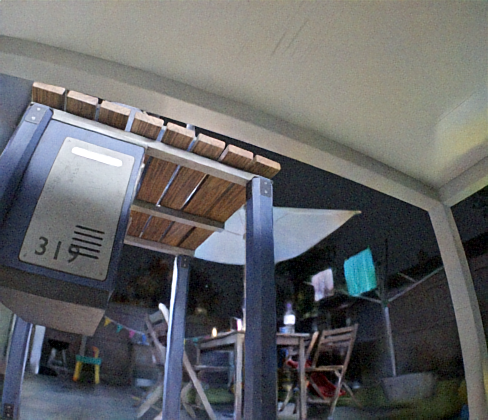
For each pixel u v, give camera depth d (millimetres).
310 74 385
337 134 483
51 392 2319
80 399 2293
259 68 380
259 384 455
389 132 472
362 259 3311
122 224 486
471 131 452
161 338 2229
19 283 363
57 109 524
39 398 1821
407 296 4963
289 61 369
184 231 978
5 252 366
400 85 389
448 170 551
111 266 445
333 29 325
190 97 390
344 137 489
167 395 830
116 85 354
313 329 7148
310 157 478
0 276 351
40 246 396
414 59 349
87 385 3905
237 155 656
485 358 424
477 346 432
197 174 716
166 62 369
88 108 529
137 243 1010
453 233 555
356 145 504
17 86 3610
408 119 444
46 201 430
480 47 313
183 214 860
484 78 354
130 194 518
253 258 577
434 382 2303
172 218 853
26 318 640
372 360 5237
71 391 2755
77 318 518
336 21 315
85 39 328
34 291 370
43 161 457
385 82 387
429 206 601
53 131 489
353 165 492
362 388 4760
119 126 575
